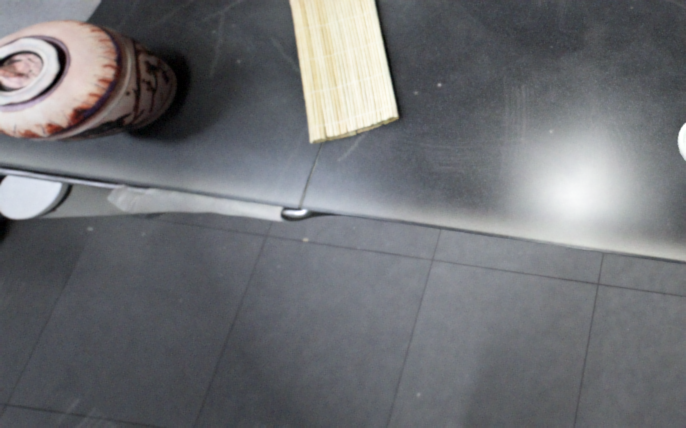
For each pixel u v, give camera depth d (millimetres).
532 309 1299
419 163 512
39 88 418
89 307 1254
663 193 514
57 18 543
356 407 1212
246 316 1263
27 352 1217
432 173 510
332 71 532
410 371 1242
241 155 507
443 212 498
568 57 557
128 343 1233
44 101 419
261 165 504
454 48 554
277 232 1330
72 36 442
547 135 528
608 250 494
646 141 531
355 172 507
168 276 1284
